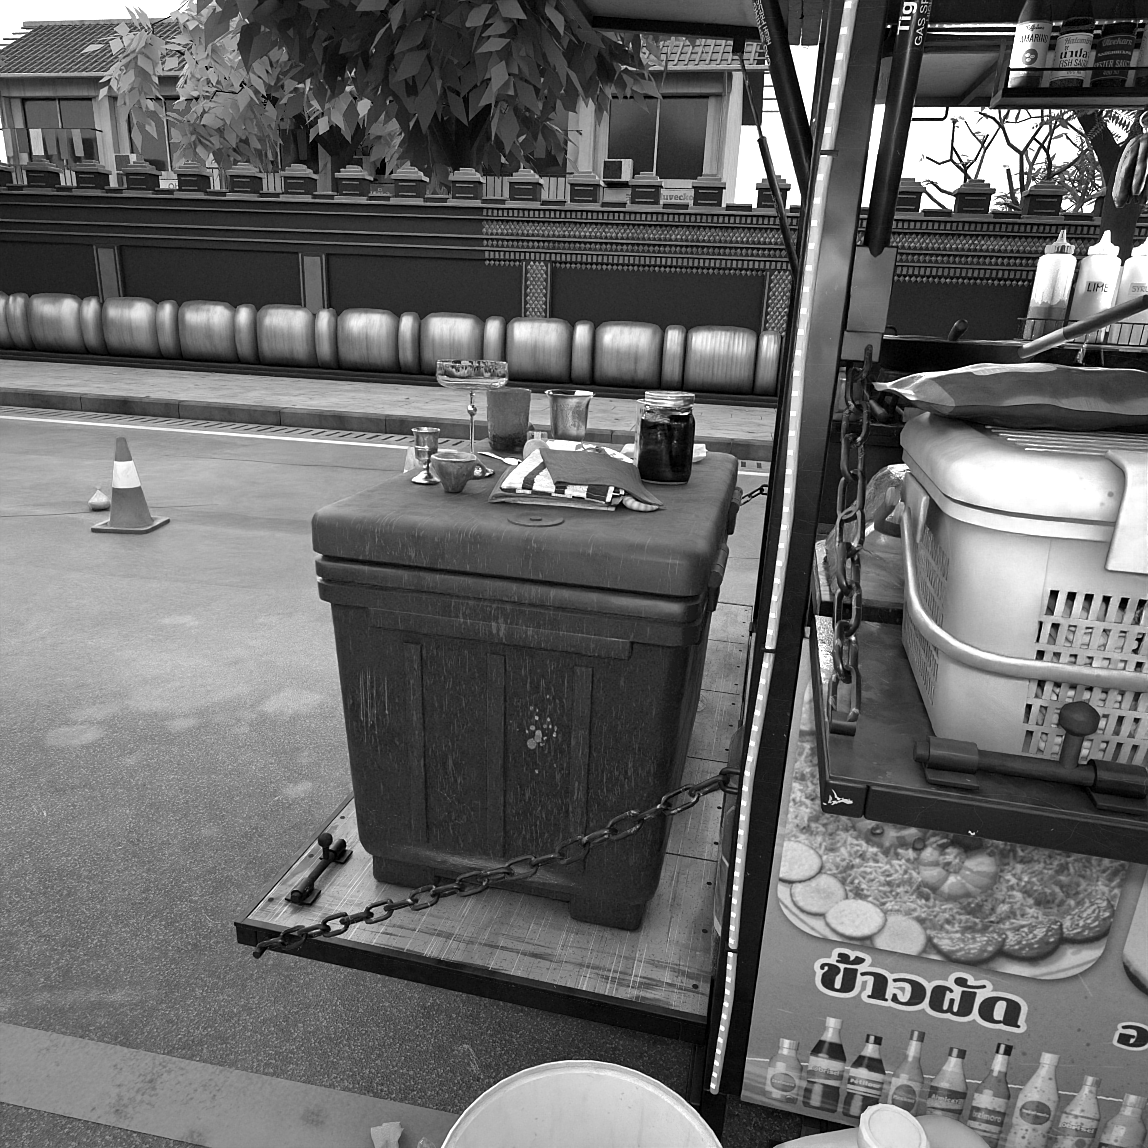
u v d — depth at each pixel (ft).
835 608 2.101
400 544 3.303
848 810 1.759
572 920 3.866
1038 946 2.846
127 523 13.759
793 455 2.526
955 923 2.890
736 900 3.022
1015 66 6.101
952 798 1.705
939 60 7.193
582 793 3.526
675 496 3.925
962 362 5.871
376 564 3.392
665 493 3.978
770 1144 4.094
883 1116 2.748
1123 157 5.995
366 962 3.652
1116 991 2.830
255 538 13.712
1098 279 6.322
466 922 3.824
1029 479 1.559
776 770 2.880
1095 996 2.853
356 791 3.836
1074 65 5.978
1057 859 2.742
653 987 3.508
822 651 2.389
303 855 4.225
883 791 1.730
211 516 14.896
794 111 2.479
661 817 3.546
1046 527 1.573
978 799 1.695
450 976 3.567
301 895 3.869
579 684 3.357
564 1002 3.470
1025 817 1.678
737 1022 3.224
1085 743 1.823
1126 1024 2.857
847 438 2.333
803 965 3.076
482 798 3.667
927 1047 3.059
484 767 3.609
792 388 2.483
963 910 2.869
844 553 2.133
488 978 3.521
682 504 3.772
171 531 13.885
